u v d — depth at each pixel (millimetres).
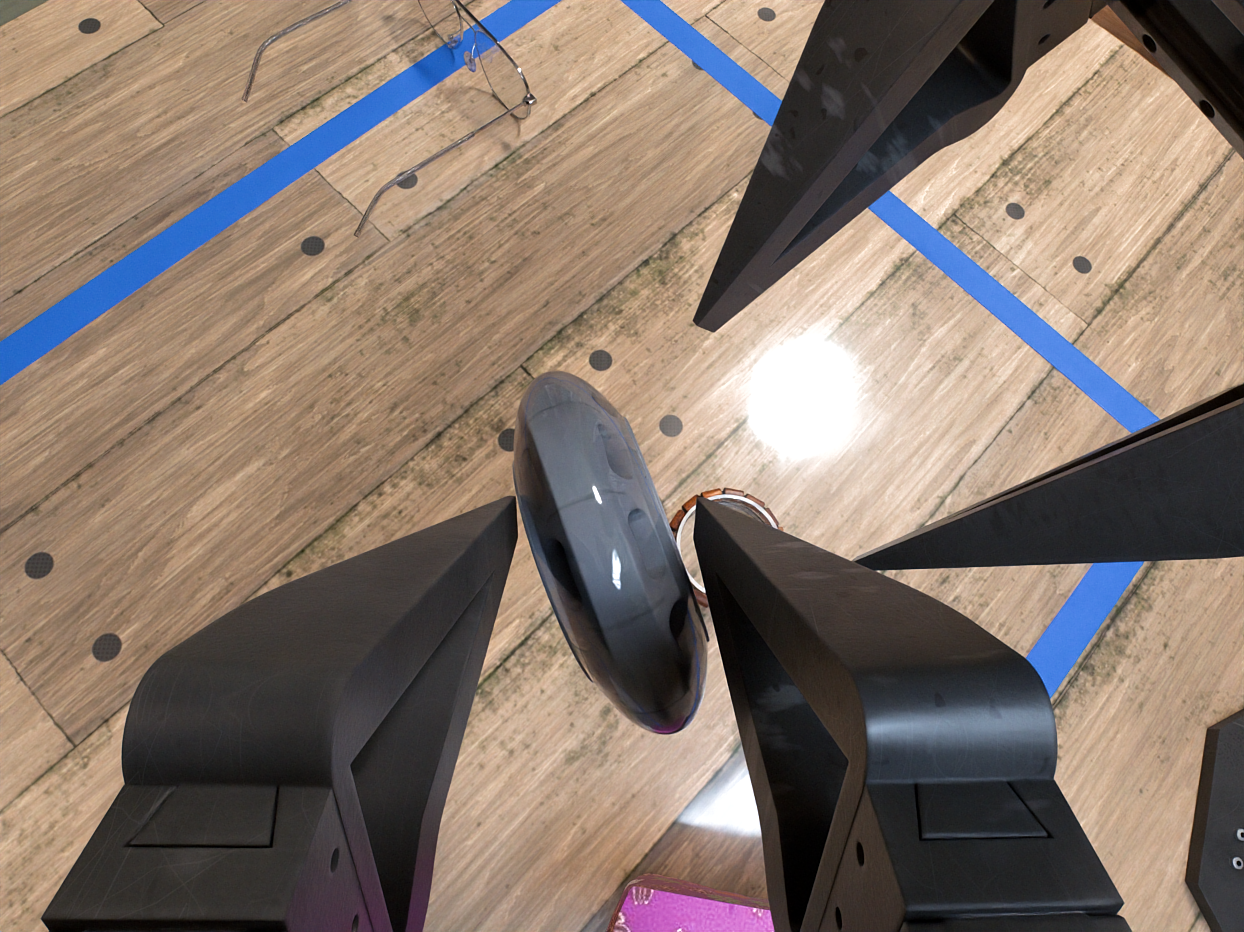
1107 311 508
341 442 424
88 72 486
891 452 457
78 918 57
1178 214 543
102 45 494
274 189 472
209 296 444
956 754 71
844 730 75
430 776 101
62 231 448
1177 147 564
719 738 394
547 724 387
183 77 492
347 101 499
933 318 491
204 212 461
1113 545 104
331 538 406
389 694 82
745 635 121
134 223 454
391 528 411
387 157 488
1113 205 539
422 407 435
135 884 60
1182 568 452
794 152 123
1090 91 574
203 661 71
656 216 495
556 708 390
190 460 412
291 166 478
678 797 382
